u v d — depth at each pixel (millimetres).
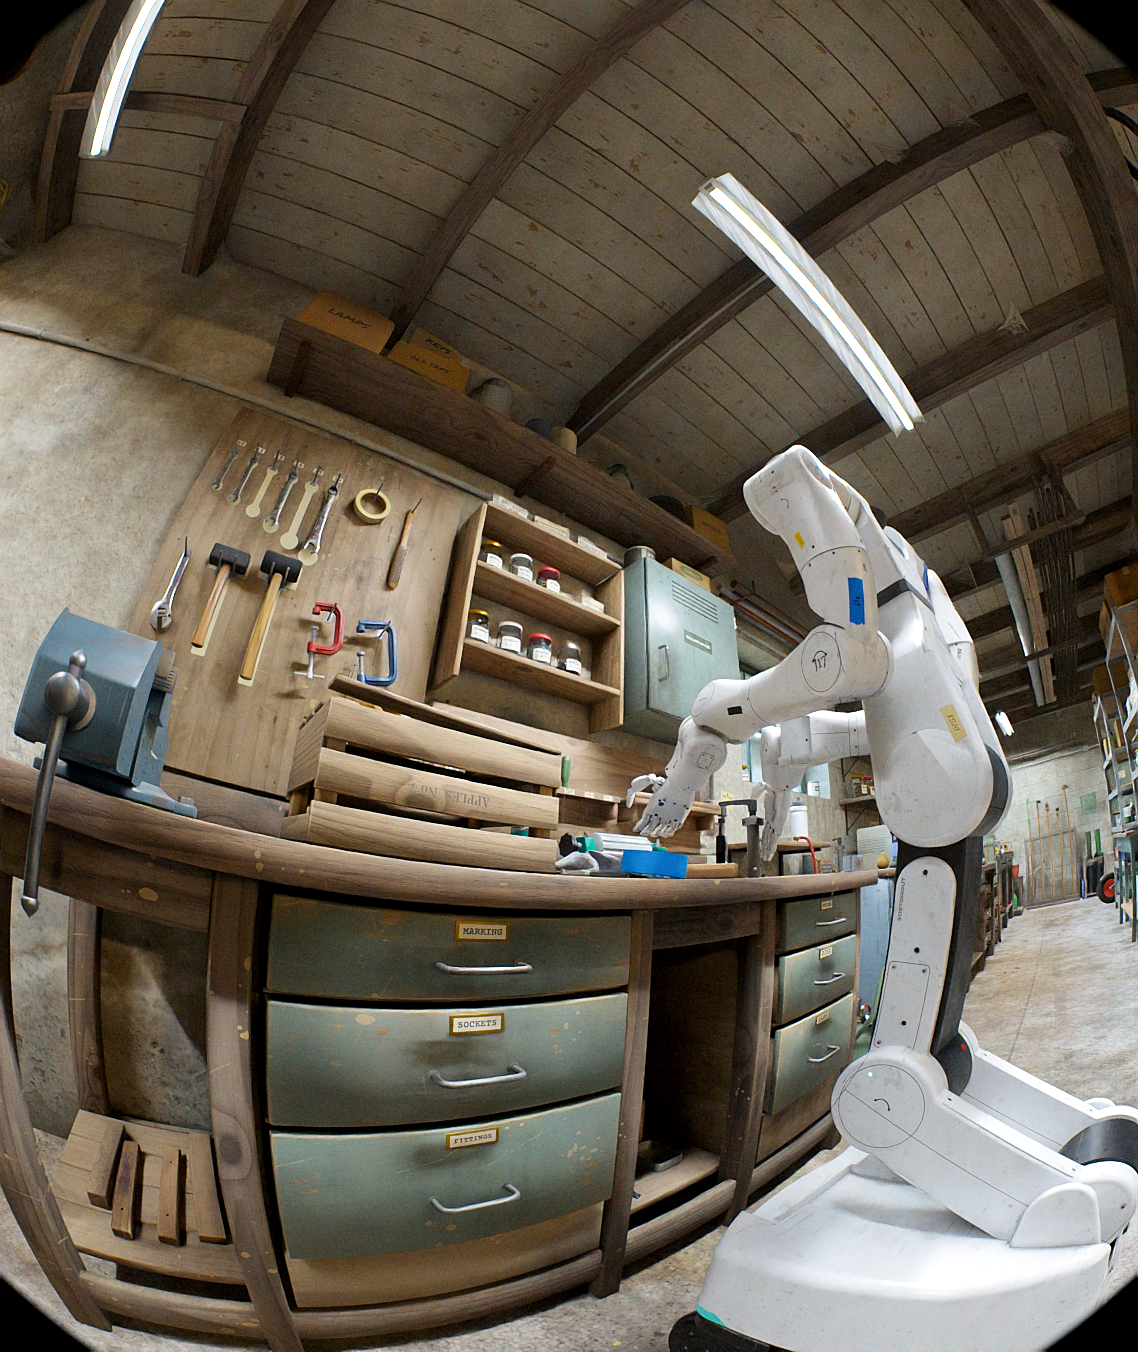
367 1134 383
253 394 1189
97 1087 446
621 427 2117
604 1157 525
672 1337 246
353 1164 352
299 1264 245
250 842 413
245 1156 296
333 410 1353
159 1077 595
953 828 454
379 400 1337
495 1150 451
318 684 1105
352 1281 264
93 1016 517
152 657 327
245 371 1183
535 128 820
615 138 935
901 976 468
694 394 1904
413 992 482
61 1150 299
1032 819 4918
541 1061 537
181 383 1040
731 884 810
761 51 552
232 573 1014
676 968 1092
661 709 1496
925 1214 287
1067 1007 1205
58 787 301
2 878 262
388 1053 437
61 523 776
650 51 624
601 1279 428
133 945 687
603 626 1635
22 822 291
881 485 2238
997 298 1095
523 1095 504
